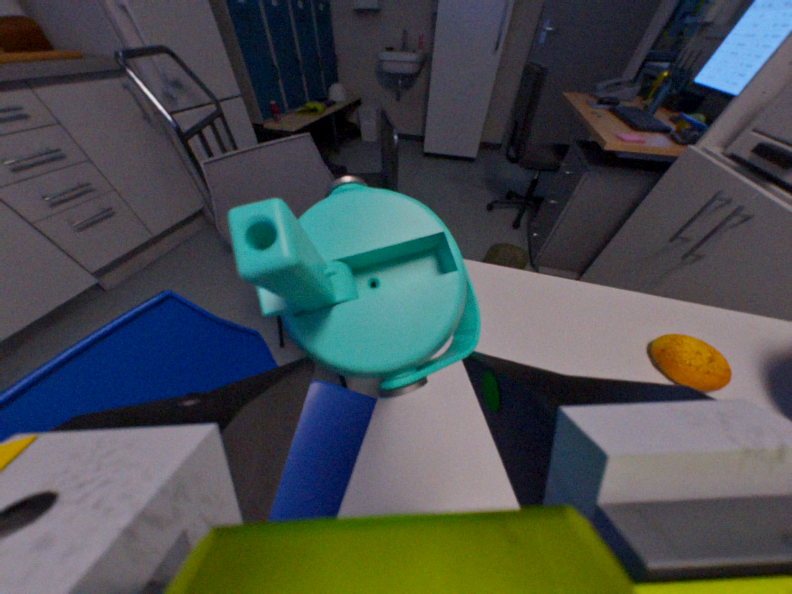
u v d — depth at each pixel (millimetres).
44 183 1071
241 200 704
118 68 1176
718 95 1055
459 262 82
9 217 1001
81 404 271
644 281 926
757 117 718
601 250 1363
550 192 1462
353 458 488
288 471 477
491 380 80
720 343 353
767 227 601
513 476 68
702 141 853
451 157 2845
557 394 56
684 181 859
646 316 384
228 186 664
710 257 714
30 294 1096
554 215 1376
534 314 384
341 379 854
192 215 1749
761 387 310
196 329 352
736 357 338
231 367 421
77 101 1107
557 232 1364
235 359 424
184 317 334
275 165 748
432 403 291
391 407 288
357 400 547
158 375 329
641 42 2148
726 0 1371
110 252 1327
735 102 774
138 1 1169
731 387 310
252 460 59
